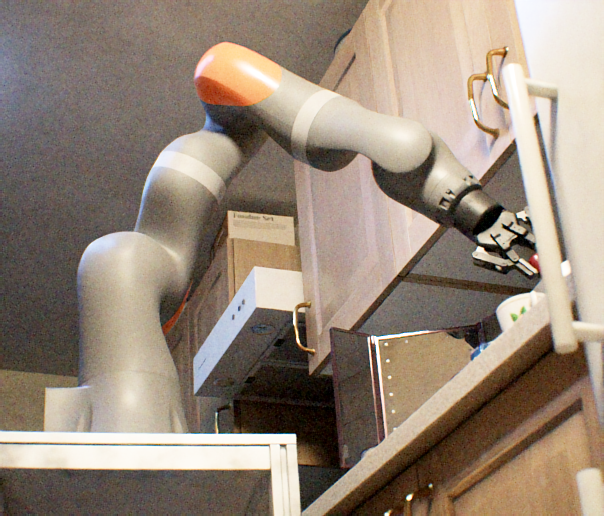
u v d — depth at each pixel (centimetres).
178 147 208.3
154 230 208.9
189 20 309.1
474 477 148.8
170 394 189.1
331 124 200.3
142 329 190.8
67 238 399.3
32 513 192.7
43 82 326.9
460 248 232.8
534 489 134.5
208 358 320.7
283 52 323.0
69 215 386.9
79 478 179.1
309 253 291.1
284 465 170.5
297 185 306.1
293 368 316.9
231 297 352.2
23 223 389.3
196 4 304.0
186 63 324.3
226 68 208.3
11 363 480.7
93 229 395.4
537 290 176.4
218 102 211.7
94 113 340.8
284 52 323.0
